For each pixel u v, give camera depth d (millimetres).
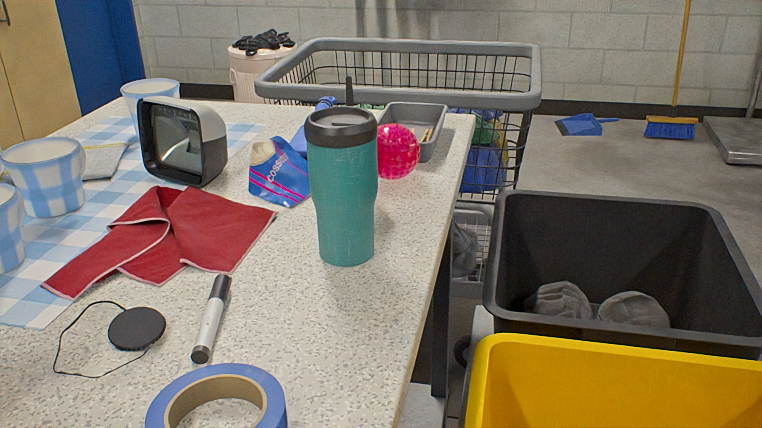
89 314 698
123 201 940
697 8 3553
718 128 3495
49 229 867
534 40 3808
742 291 982
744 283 979
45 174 864
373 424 550
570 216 1262
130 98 1127
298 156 1016
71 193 902
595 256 1282
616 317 1175
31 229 870
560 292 1224
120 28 4225
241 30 4162
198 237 820
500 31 3826
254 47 3015
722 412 838
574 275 1307
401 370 609
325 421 554
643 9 3612
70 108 3099
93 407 574
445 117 1246
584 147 3504
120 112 1311
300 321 680
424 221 872
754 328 921
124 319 675
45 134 2949
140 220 841
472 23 3840
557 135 3672
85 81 4017
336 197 725
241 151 1110
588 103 3899
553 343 859
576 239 1277
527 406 898
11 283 753
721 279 1075
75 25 3889
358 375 604
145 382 601
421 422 1438
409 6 3874
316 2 3981
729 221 2734
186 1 4155
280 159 956
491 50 1978
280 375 606
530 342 862
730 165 3253
